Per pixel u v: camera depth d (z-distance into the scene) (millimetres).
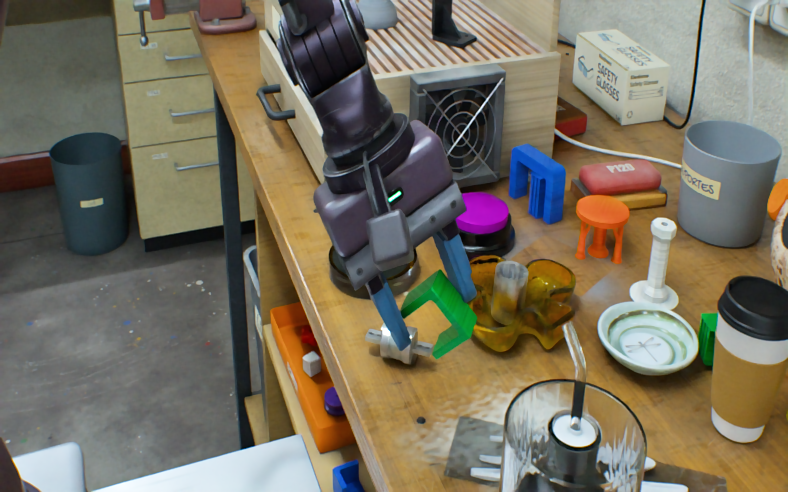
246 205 2853
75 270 2753
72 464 556
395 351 796
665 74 1262
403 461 705
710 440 733
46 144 3171
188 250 2865
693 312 886
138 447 2116
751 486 691
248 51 1501
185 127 2680
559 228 1021
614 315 844
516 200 1076
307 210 1044
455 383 787
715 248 991
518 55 1095
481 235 951
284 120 1262
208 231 2902
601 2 1518
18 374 2331
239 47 1517
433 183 593
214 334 2494
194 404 2248
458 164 1072
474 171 1070
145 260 2809
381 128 575
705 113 1289
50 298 2624
